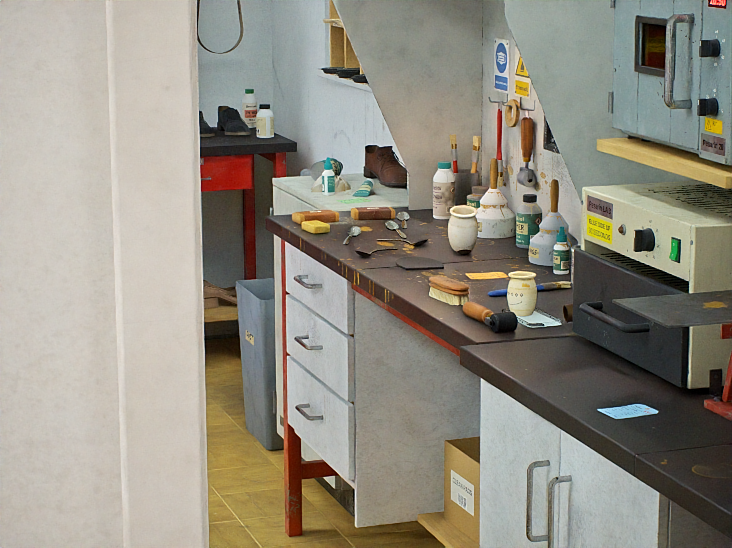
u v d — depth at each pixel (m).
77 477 1.159
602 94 3.882
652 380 3.332
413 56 5.006
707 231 3.174
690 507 2.736
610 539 3.099
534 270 4.289
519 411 3.432
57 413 1.147
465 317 3.826
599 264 3.491
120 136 1.114
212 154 6.738
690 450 2.919
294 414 5.030
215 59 7.254
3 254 1.117
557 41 3.826
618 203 3.433
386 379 4.585
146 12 1.105
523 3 3.786
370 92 6.143
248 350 6.050
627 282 3.385
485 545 3.643
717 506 2.660
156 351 1.147
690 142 3.281
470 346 3.585
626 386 3.293
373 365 4.566
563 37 3.829
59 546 1.163
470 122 5.096
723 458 2.877
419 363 4.605
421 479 4.668
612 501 3.081
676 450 2.924
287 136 7.197
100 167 1.126
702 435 2.998
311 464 5.161
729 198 3.439
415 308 3.932
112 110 1.111
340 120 6.548
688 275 3.197
